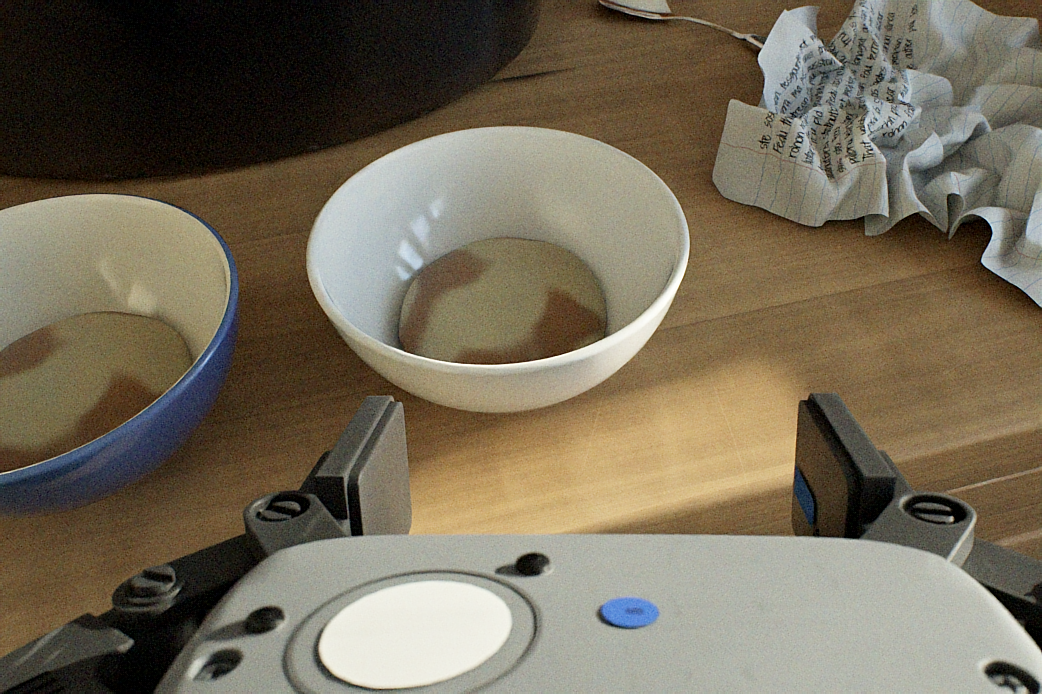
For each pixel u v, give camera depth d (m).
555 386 0.251
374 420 0.173
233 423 0.301
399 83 0.401
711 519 0.281
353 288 0.298
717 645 0.093
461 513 0.274
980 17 0.433
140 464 0.244
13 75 0.352
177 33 0.345
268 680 0.092
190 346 0.302
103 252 0.309
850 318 0.329
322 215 0.289
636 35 0.481
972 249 0.353
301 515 0.143
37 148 0.380
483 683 0.088
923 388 0.304
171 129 0.376
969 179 0.359
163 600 0.131
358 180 0.303
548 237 0.332
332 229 0.293
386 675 0.090
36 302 0.307
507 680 0.088
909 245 0.356
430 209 0.327
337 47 0.373
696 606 0.101
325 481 0.151
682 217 0.283
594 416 0.300
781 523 0.327
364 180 0.306
